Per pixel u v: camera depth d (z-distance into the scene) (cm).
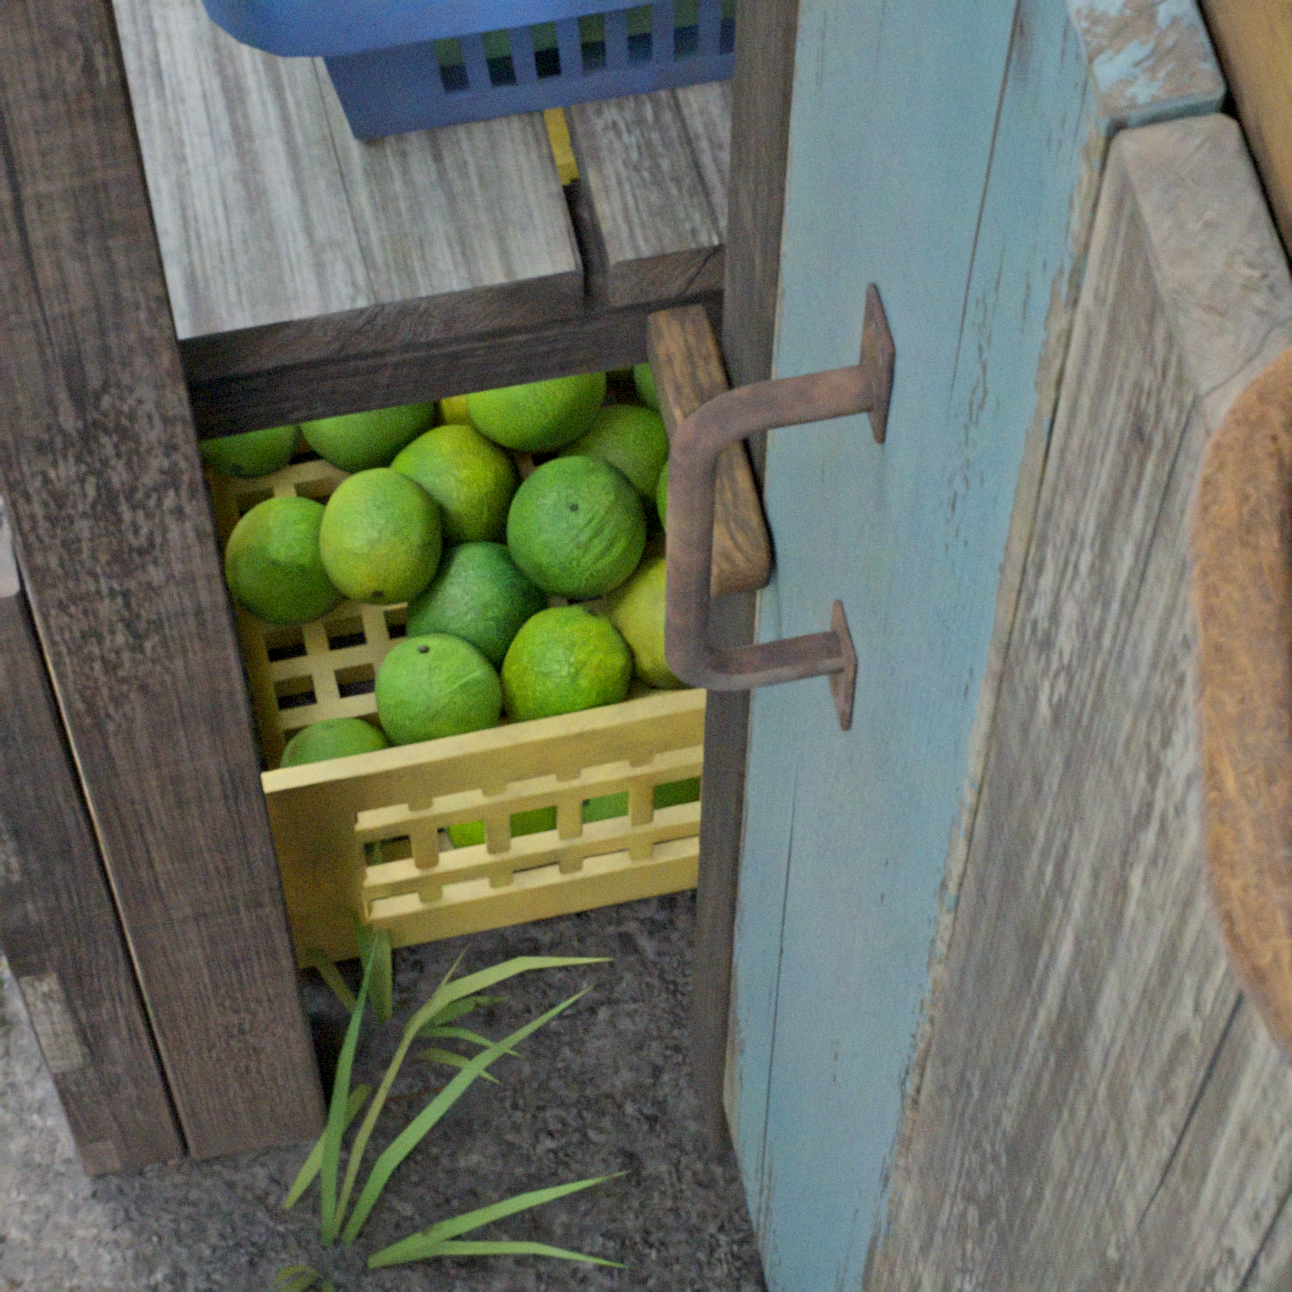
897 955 84.3
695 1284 135.0
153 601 100.6
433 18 91.8
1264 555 38.6
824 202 75.5
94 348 89.3
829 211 75.1
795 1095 107.4
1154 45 52.9
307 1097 133.8
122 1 104.0
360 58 97.5
